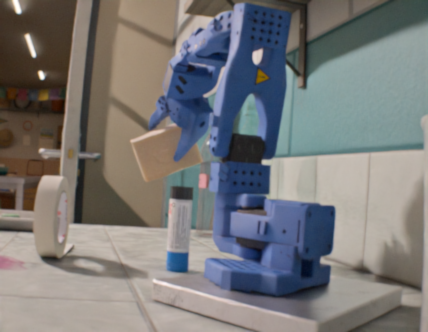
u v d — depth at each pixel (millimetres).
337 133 726
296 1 830
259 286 381
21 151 9815
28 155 9856
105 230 893
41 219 524
